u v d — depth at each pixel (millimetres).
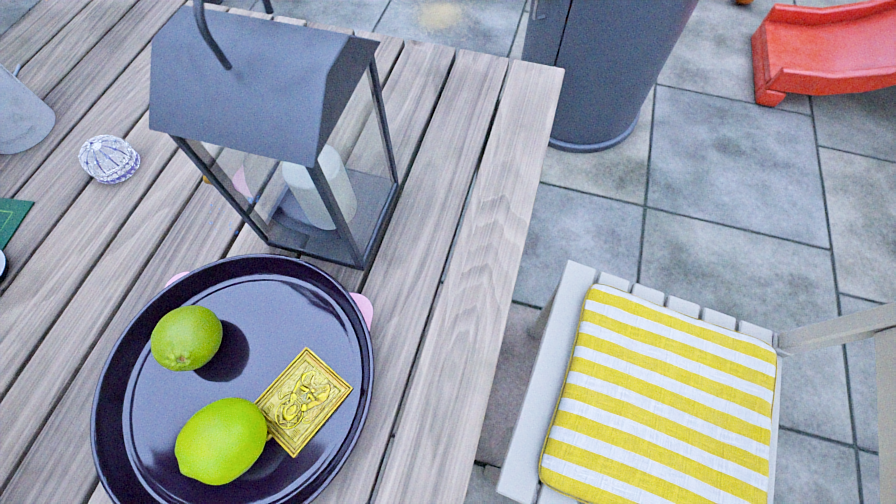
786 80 1451
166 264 471
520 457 636
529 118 564
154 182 530
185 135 294
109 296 454
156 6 682
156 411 396
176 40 282
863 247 1296
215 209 503
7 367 420
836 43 1517
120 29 657
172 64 284
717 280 1251
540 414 663
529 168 527
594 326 695
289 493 367
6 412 400
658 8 998
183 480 370
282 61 271
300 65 269
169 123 295
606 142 1450
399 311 445
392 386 410
